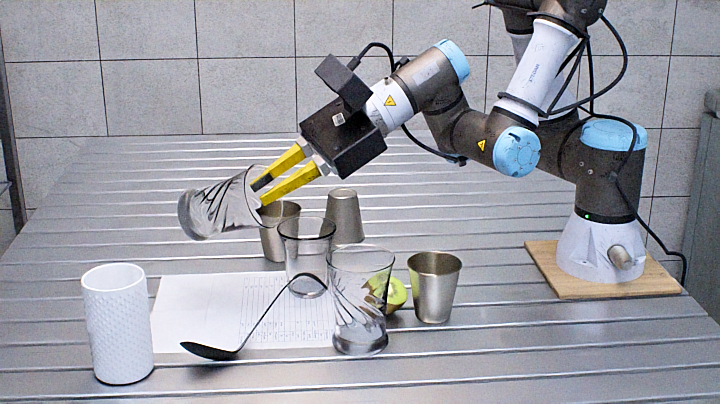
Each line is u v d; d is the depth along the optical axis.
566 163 1.163
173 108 2.146
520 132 1.020
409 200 1.463
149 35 2.075
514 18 1.121
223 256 1.246
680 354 0.984
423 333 1.035
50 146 2.161
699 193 2.213
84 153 1.713
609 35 2.145
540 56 1.036
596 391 0.914
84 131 2.153
